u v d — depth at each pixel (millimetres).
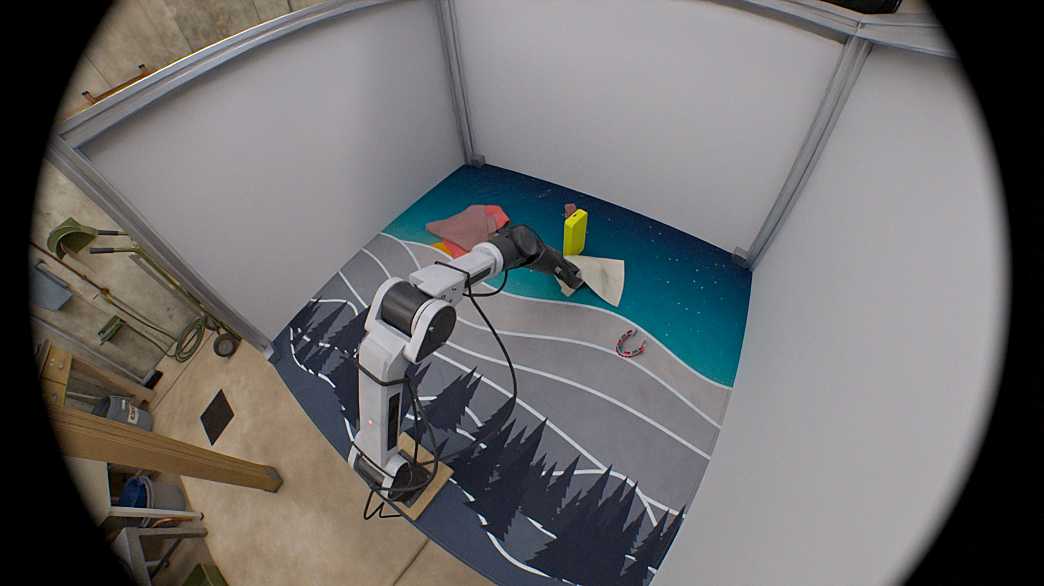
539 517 459
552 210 965
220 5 1093
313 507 1049
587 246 861
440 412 600
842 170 339
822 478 181
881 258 211
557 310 740
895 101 200
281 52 434
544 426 573
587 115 795
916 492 87
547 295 768
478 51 804
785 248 555
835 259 322
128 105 221
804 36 329
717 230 799
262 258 619
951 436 81
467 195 1043
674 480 472
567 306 745
